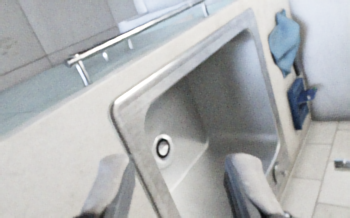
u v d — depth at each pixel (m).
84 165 0.366
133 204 0.427
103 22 1.499
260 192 0.093
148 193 0.449
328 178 0.911
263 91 0.853
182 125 0.932
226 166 0.113
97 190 0.095
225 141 1.004
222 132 1.008
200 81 0.947
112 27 1.544
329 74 1.098
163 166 0.853
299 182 0.939
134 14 1.674
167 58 0.502
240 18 0.722
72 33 1.357
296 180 0.951
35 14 1.224
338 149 1.014
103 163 0.107
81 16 1.398
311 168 0.977
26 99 0.631
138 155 0.435
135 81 0.440
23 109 0.534
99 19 1.480
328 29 1.023
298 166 1.008
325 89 1.135
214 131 1.025
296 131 1.053
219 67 0.886
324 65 1.092
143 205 0.443
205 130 1.035
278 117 0.905
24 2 1.191
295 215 0.829
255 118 0.914
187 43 0.549
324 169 0.952
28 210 0.311
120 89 0.417
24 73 1.179
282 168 0.892
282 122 0.941
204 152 1.010
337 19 0.992
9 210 0.296
